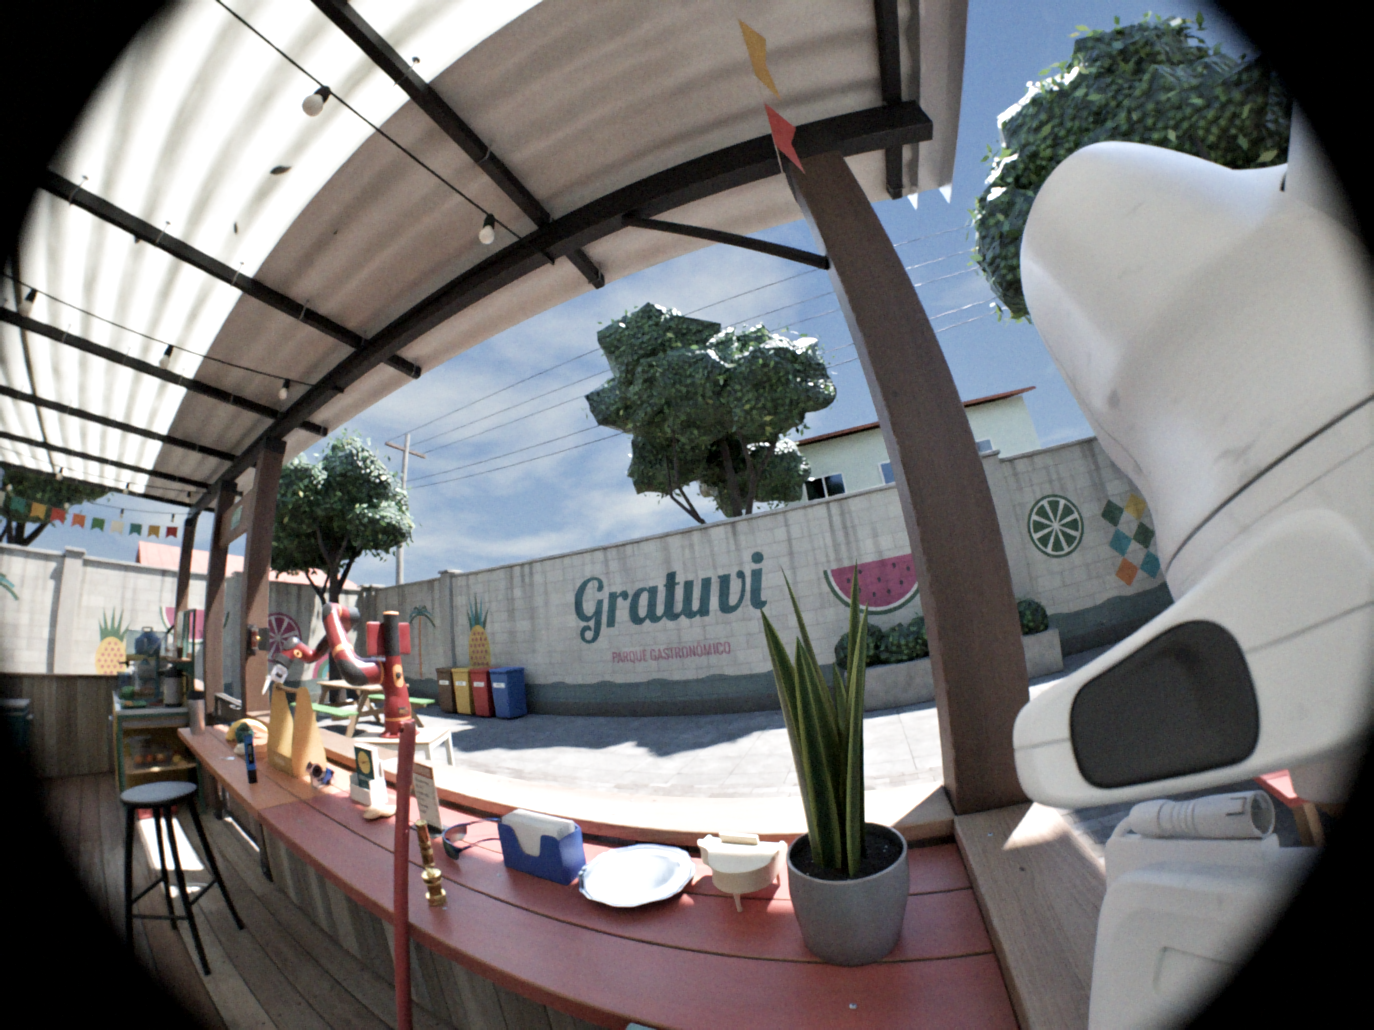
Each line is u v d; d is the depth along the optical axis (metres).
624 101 0.920
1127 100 1.816
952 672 0.581
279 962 0.787
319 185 0.920
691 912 0.470
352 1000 0.738
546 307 1.766
